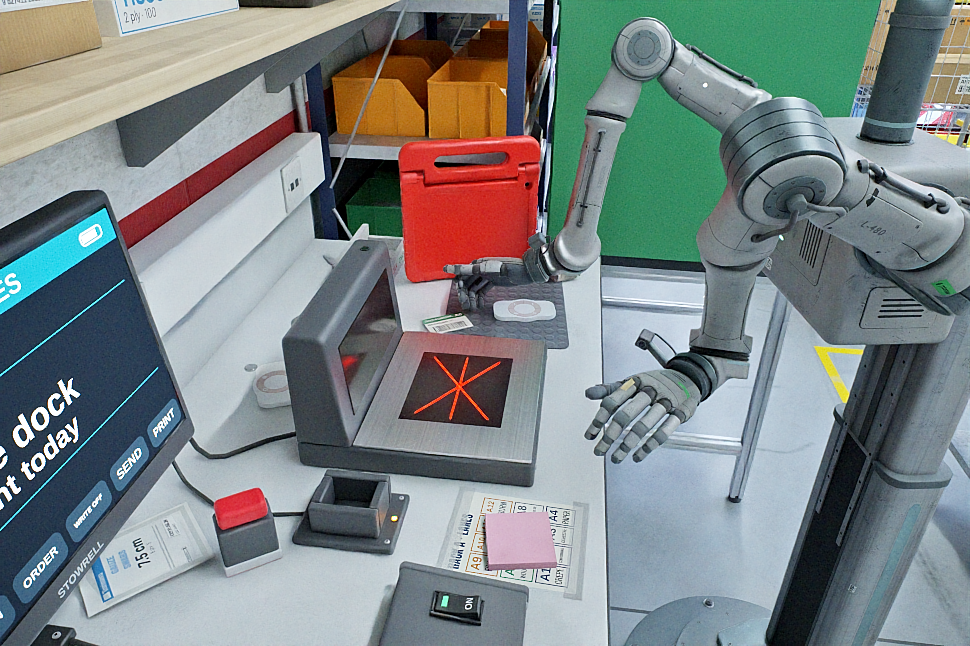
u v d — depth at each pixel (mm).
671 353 2834
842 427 1219
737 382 2659
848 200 637
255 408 1028
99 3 581
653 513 2069
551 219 1739
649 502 2108
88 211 581
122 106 434
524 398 983
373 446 893
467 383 1014
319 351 823
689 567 1897
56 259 544
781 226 672
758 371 1901
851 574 1211
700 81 1094
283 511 850
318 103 1483
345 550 798
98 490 584
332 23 785
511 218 1361
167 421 679
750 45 1475
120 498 611
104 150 883
